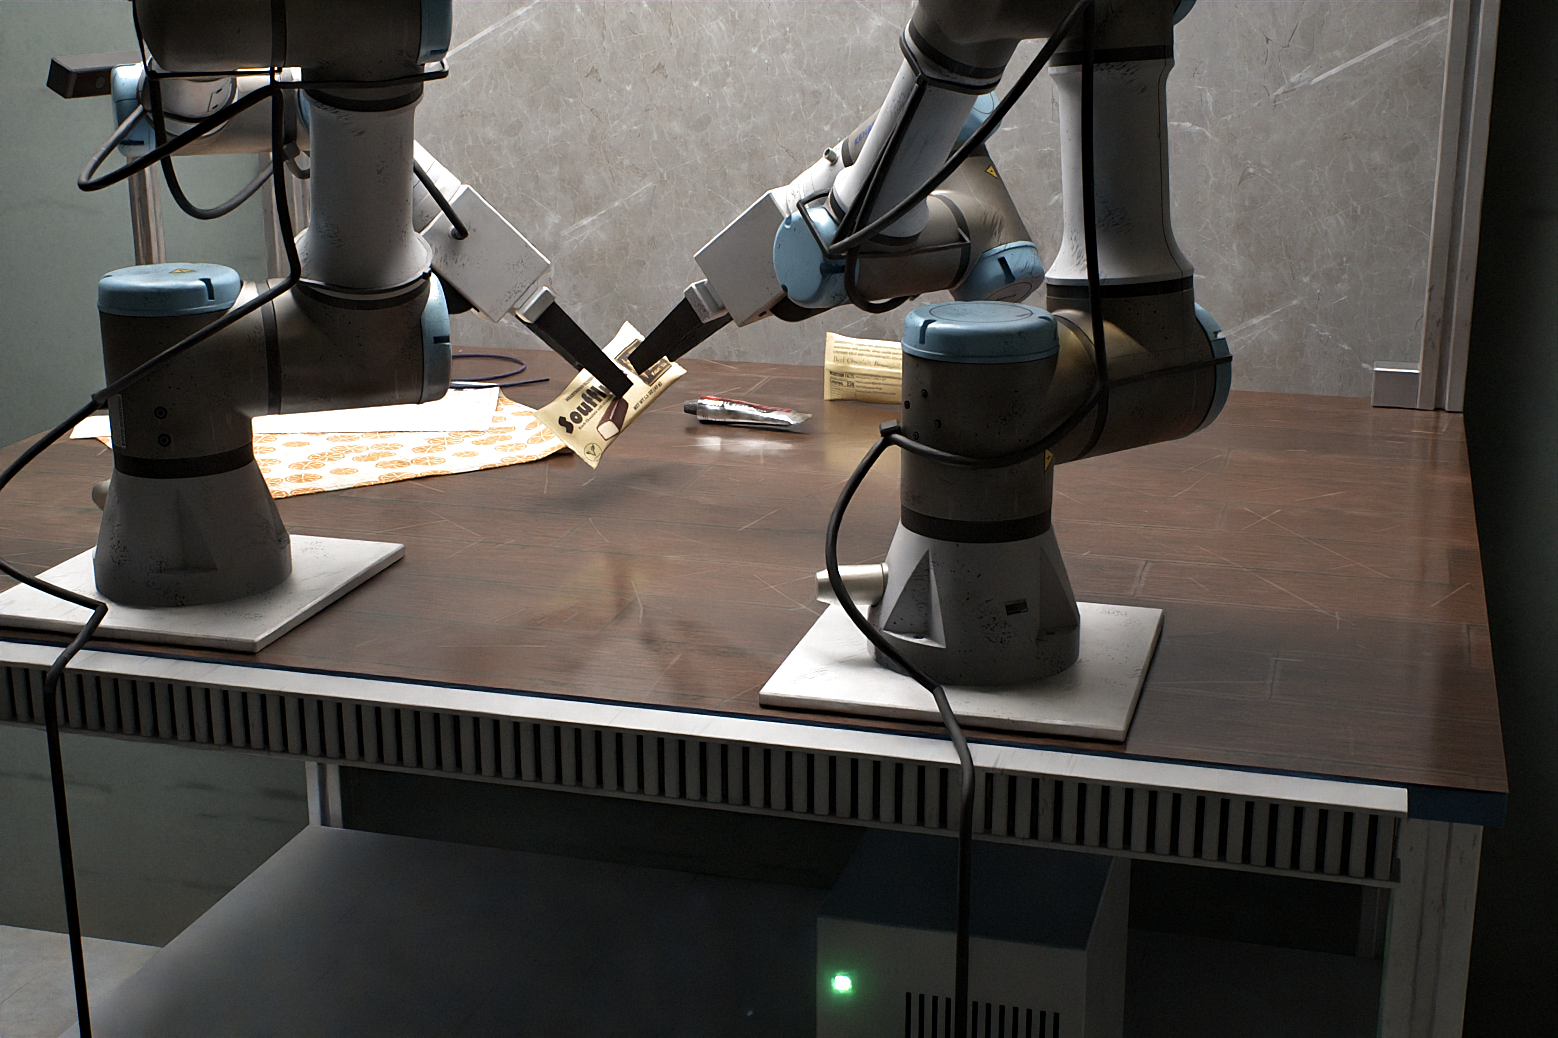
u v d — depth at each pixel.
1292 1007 1.939
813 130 2.010
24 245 2.322
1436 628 1.321
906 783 1.137
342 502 1.606
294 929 2.093
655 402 1.925
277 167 1.262
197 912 2.514
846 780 1.146
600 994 1.966
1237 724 1.168
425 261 1.359
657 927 2.095
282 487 1.644
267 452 1.749
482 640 1.305
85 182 1.239
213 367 1.325
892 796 1.142
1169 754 1.127
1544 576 1.978
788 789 1.161
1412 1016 1.146
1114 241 1.239
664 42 2.027
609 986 1.981
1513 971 2.093
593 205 2.093
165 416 1.324
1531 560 1.977
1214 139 1.909
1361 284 1.909
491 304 1.558
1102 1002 1.628
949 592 1.199
